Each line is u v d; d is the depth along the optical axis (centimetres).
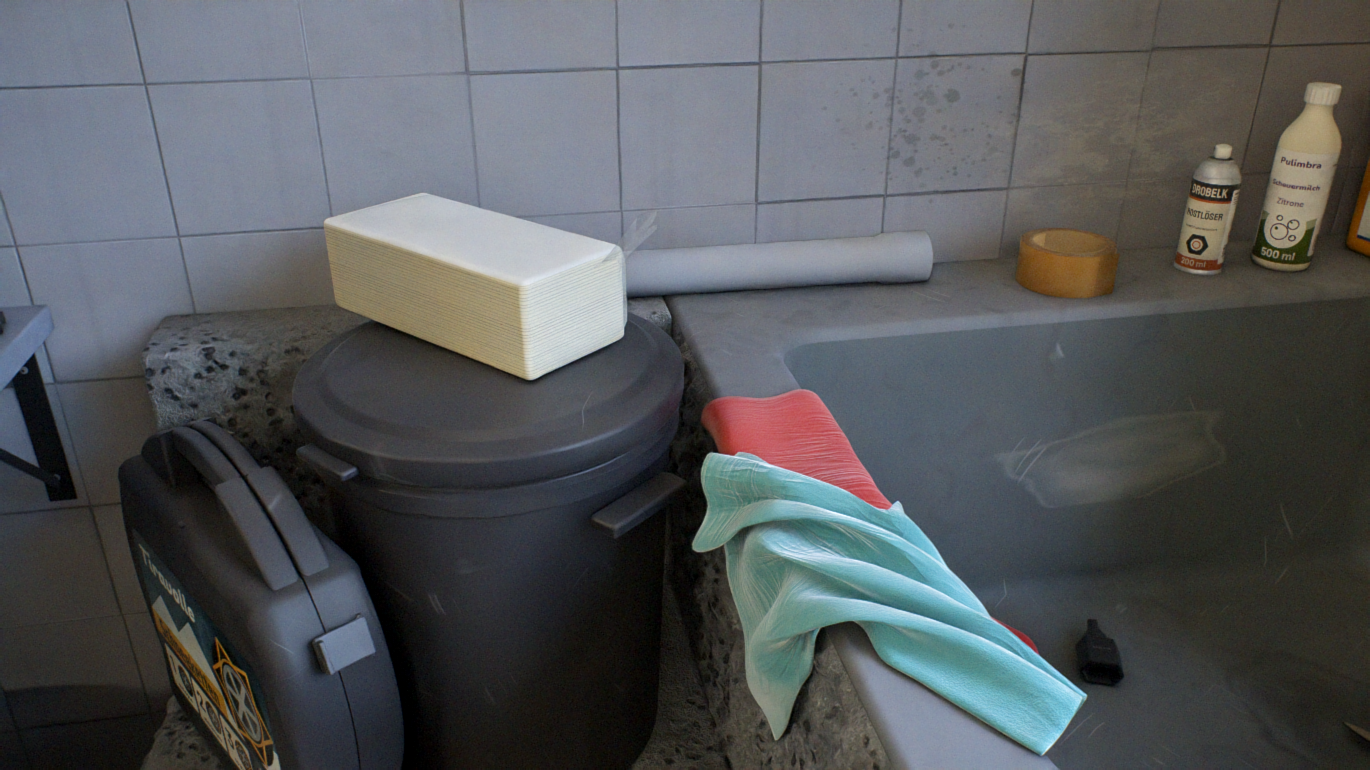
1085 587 127.2
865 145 119.4
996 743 57.6
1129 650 118.4
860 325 109.6
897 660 62.8
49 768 133.8
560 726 92.3
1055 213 127.8
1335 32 124.8
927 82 117.7
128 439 117.4
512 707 89.8
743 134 116.1
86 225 106.9
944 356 112.0
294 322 110.1
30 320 105.4
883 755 57.8
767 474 77.8
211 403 106.5
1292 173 118.9
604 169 114.8
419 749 94.7
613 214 117.2
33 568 121.7
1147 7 118.9
